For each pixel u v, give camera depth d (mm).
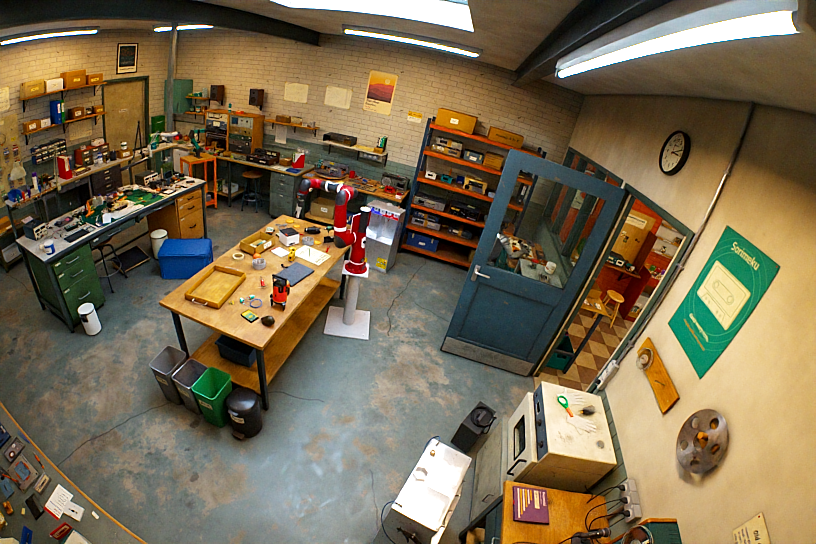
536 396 1870
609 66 1832
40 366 1926
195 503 1669
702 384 1120
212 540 1512
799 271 733
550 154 4396
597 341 4219
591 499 1376
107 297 2876
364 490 2087
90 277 2482
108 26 2771
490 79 4086
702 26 355
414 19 2235
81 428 1721
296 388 2692
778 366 747
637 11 515
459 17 2166
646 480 1225
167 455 1865
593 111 3448
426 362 3300
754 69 710
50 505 746
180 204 3544
